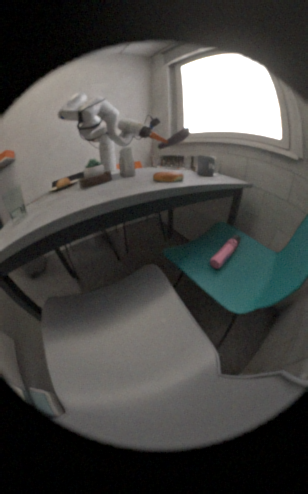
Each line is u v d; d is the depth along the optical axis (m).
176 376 0.185
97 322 0.300
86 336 0.259
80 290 0.860
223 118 0.542
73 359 0.189
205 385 0.136
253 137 0.453
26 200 0.733
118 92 0.581
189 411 0.075
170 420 0.059
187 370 0.194
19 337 0.357
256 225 0.677
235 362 0.434
